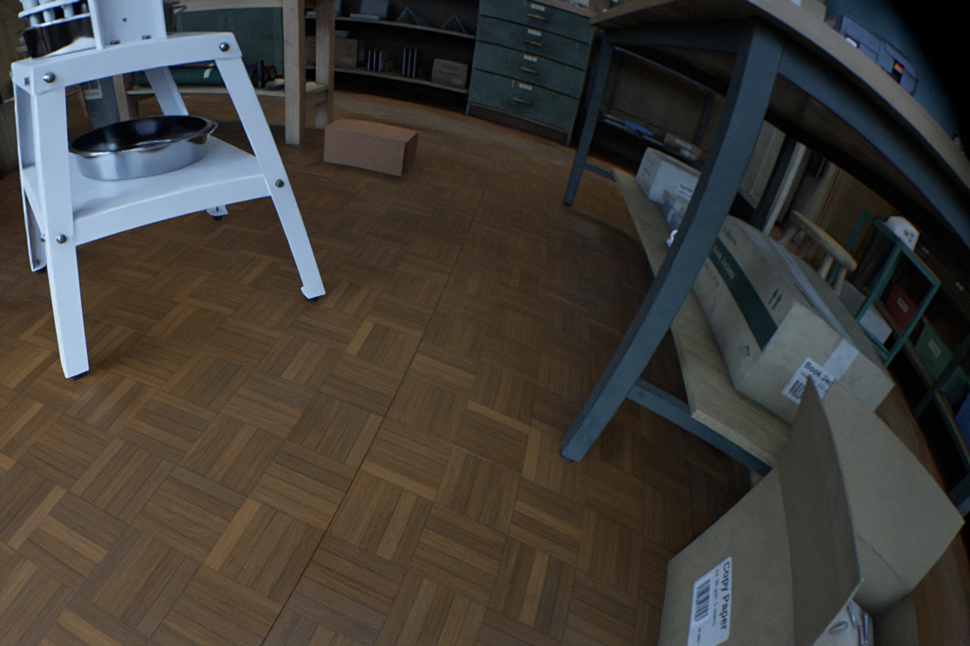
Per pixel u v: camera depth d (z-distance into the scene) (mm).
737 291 480
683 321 583
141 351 918
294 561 641
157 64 528
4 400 877
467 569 608
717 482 629
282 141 1713
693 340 552
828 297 352
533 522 636
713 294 565
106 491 732
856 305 777
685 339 553
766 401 446
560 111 1793
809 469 252
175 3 536
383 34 2361
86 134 818
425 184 1388
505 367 829
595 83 928
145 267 1114
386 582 611
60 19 484
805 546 244
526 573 592
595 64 1676
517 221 1225
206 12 2350
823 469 222
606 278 1035
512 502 660
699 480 638
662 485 643
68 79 502
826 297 352
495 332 892
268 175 724
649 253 740
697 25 226
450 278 1016
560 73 1614
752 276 431
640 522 610
